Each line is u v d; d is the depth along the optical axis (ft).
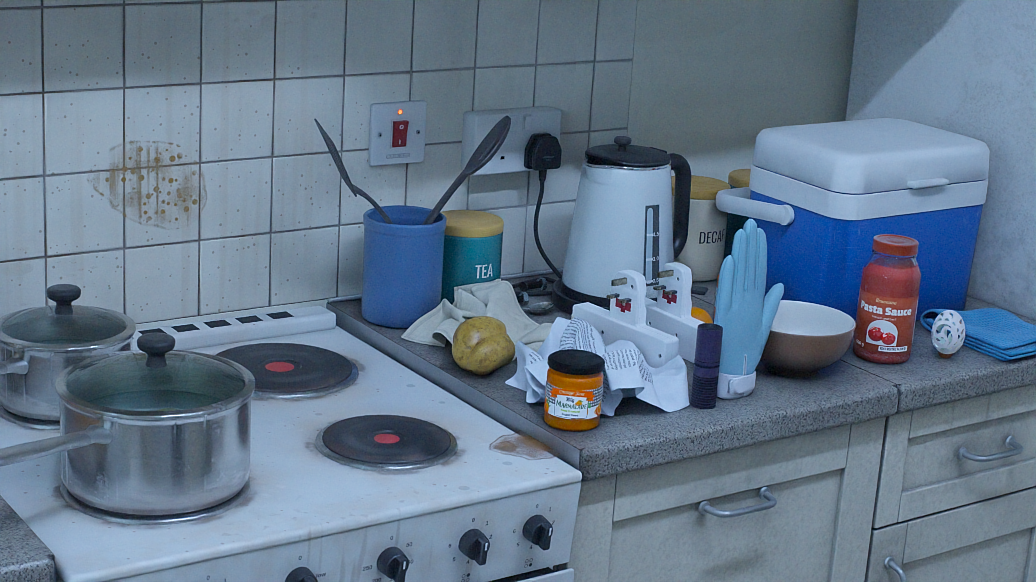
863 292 7.641
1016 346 7.825
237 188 7.633
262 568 5.815
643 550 6.923
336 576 6.006
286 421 6.768
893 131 8.392
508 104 8.305
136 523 5.808
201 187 7.538
